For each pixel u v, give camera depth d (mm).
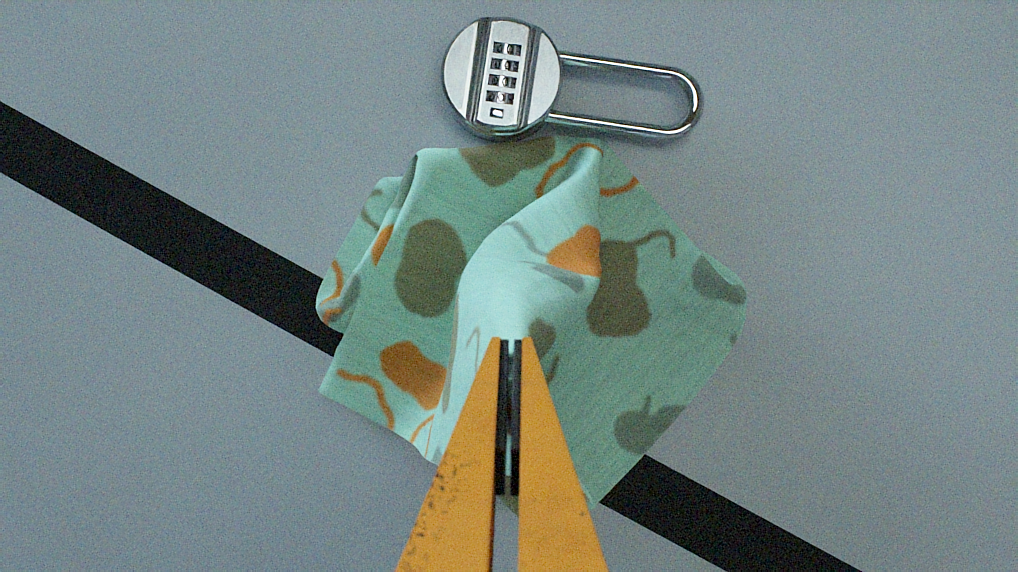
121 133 320
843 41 317
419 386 314
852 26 317
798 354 315
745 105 317
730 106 317
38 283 319
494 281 231
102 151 320
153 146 320
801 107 317
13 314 319
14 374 319
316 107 319
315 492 316
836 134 316
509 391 162
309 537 316
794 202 316
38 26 321
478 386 156
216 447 317
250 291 318
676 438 315
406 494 316
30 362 319
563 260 277
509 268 242
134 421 318
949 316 314
